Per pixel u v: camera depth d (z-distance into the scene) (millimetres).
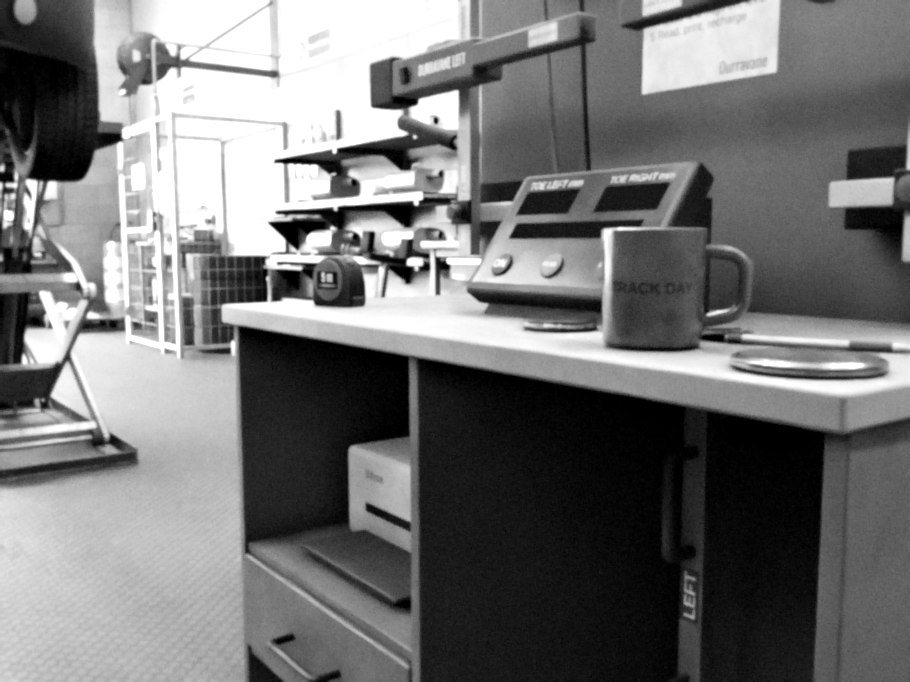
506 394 929
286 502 1280
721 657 1123
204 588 2306
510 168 1389
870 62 916
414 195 4890
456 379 888
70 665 1885
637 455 1058
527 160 1355
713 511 956
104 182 10348
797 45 980
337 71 6568
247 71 7240
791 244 1003
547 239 994
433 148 5650
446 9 5433
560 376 673
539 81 1321
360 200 5363
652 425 1069
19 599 2238
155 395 5270
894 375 550
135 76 6675
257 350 1233
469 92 1261
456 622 917
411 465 880
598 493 1024
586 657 1037
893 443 533
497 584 945
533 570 974
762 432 987
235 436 4136
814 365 534
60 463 3471
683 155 1117
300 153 5957
